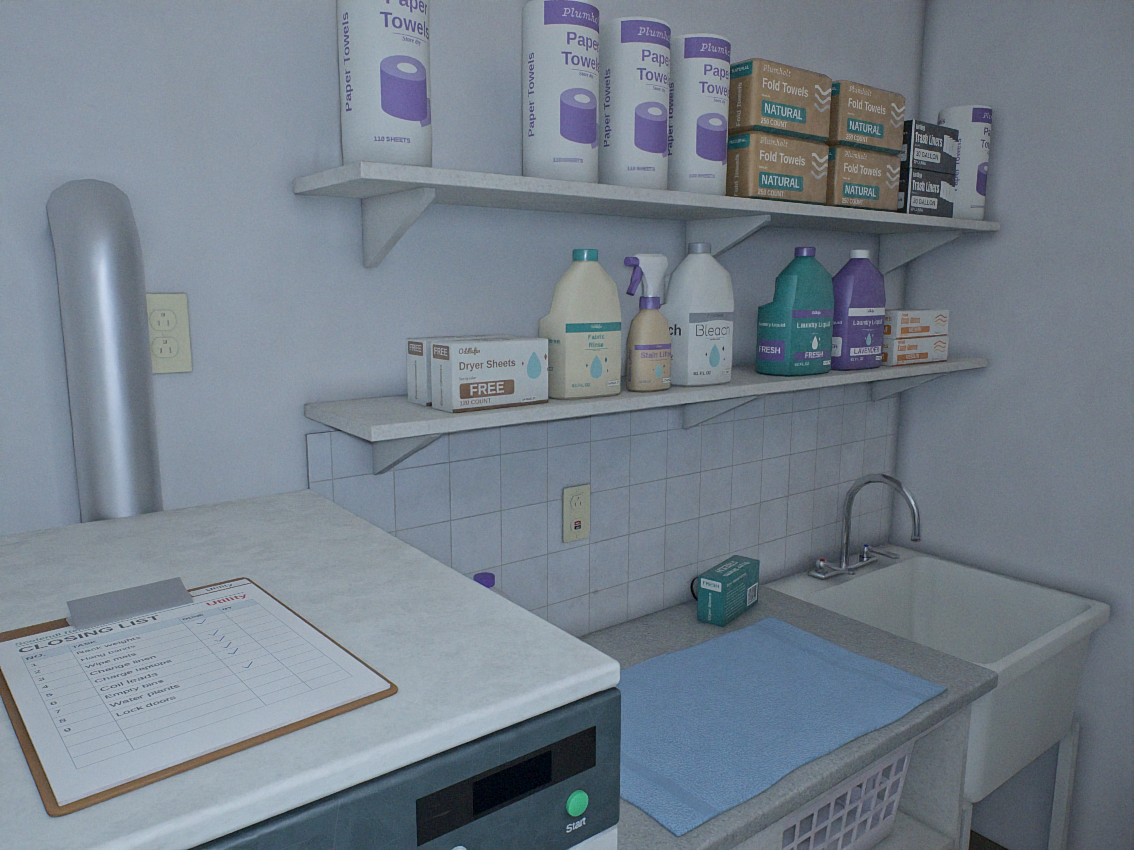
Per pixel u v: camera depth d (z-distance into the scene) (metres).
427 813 0.571
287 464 1.323
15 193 1.059
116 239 1.038
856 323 1.839
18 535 0.994
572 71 1.278
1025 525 2.150
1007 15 2.062
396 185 1.150
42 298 1.092
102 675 0.631
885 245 2.225
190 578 0.853
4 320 1.070
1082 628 1.887
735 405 1.725
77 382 1.047
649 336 1.460
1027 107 2.046
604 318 1.387
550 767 0.635
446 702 0.604
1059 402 2.054
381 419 1.177
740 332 1.944
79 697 0.598
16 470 1.100
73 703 0.589
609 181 1.411
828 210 1.669
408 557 0.921
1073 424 2.034
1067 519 2.066
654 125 1.389
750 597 1.899
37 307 1.090
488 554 1.577
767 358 1.753
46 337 1.100
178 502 1.230
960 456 2.270
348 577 0.858
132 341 1.063
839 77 2.041
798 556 2.192
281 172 1.257
